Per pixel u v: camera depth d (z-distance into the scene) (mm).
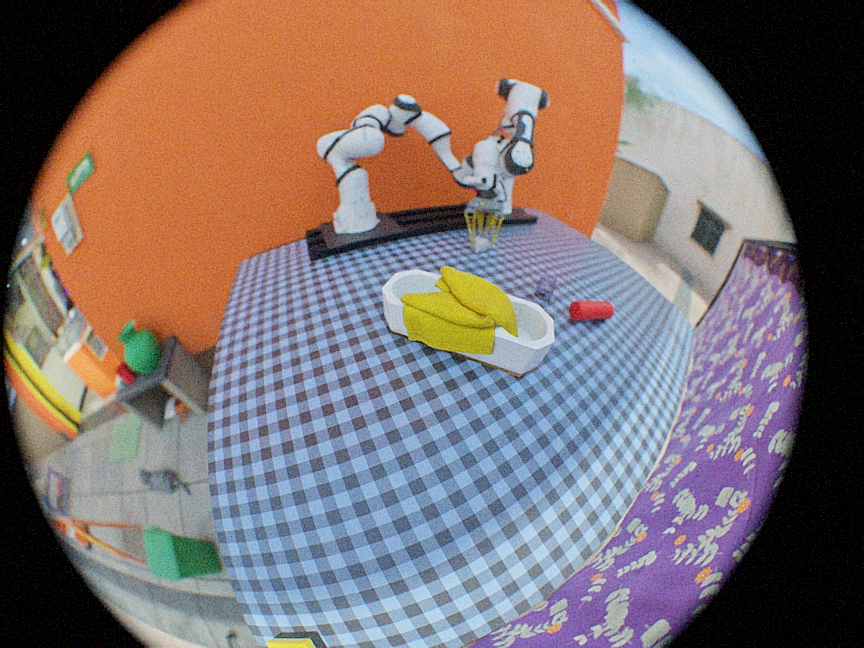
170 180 499
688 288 2445
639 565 80
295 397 409
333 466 325
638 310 586
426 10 308
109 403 967
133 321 673
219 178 650
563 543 211
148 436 904
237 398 399
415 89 708
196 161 527
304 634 113
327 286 648
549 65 612
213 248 850
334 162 624
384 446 351
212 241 825
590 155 1331
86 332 693
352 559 226
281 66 403
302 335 518
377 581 203
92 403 878
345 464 329
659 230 3847
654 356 441
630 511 202
